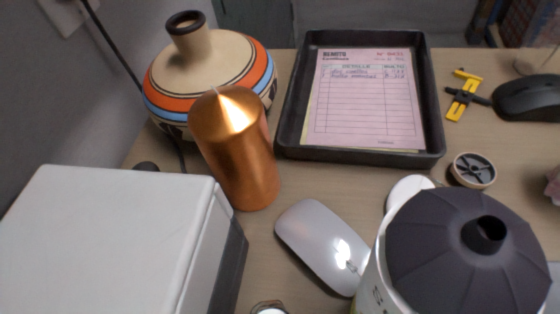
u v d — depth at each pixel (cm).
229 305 26.7
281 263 31.5
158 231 19.7
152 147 43.5
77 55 34.3
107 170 23.4
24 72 28.5
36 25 29.3
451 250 9.8
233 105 25.7
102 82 38.3
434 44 177.8
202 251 20.6
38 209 21.8
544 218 31.0
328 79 47.0
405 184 33.5
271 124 43.5
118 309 17.0
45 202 22.1
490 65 45.8
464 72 45.5
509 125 38.6
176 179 22.0
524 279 9.4
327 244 29.9
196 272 19.8
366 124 40.7
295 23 184.6
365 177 36.5
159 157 42.2
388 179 36.0
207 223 21.2
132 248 19.1
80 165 35.6
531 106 36.8
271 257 32.0
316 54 51.6
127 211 20.9
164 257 18.5
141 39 45.3
